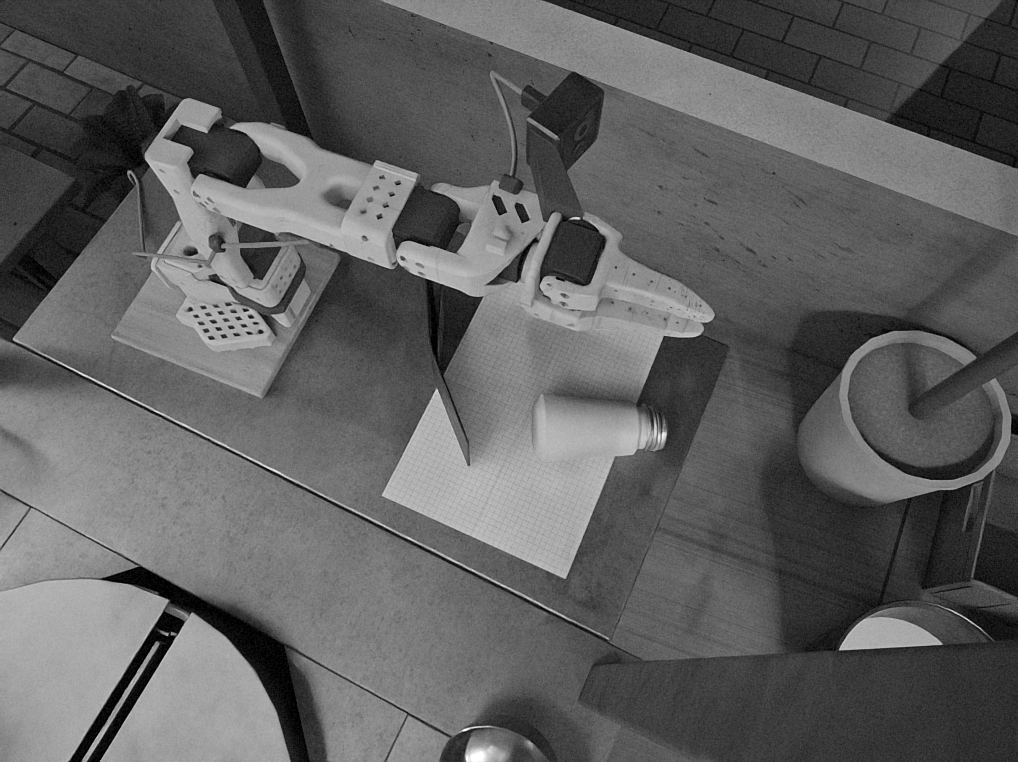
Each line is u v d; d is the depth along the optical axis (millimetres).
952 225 1107
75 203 1754
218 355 655
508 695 562
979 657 102
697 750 210
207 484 623
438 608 586
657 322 416
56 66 1908
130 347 670
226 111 1825
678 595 1417
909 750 108
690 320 412
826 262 1306
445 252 406
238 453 634
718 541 1454
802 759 141
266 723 511
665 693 280
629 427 592
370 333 674
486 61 1256
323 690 564
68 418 645
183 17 1555
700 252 1447
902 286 1271
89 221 1735
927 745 105
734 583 1425
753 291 1479
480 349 667
